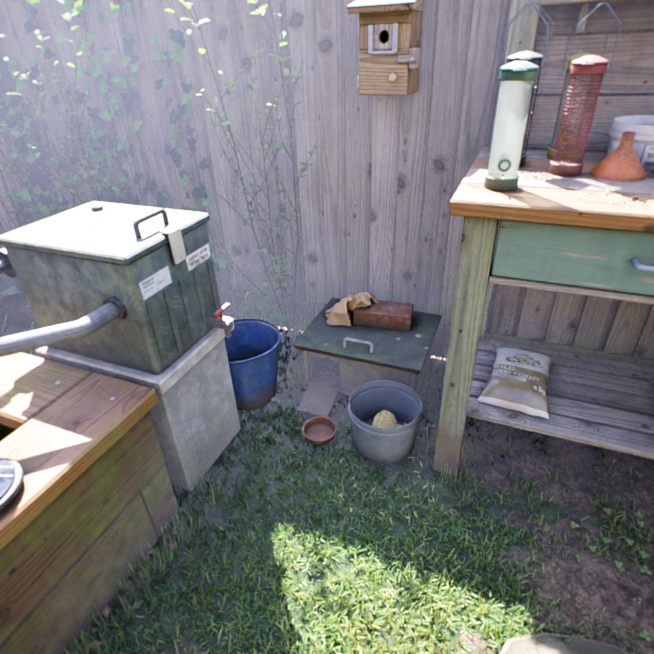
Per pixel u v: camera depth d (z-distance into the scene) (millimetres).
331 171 1722
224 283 2215
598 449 1503
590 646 999
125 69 1839
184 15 1646
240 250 2081
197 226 1180
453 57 1395
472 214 967
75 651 1001
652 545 1215
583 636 1024
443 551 1226
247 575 1180
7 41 1987
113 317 1045
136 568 1176
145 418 1125
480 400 1385
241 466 1500
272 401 1768
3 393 1118
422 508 1330
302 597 1126
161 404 1214
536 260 991
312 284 2014
